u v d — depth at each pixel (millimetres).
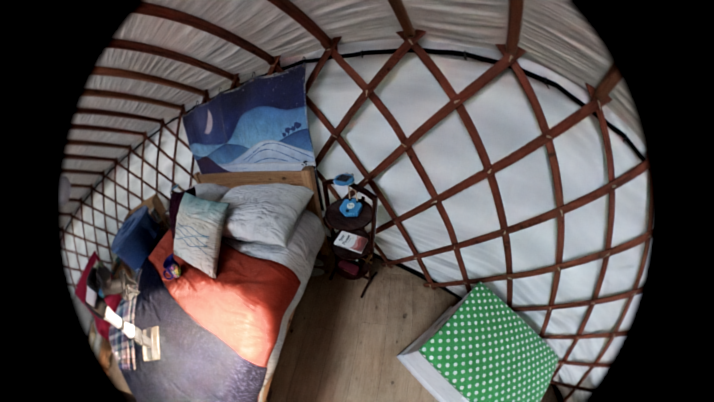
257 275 712
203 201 718
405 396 617
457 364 443
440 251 984
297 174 1072
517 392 201
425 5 254
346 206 924
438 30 362
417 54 491
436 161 771
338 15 393
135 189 979
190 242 643
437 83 557
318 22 440
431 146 749
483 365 398
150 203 1161
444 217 865
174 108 791
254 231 758
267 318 601
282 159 1078
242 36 431
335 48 625
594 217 214
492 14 157
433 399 559
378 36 515
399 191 1001
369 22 426
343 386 703
